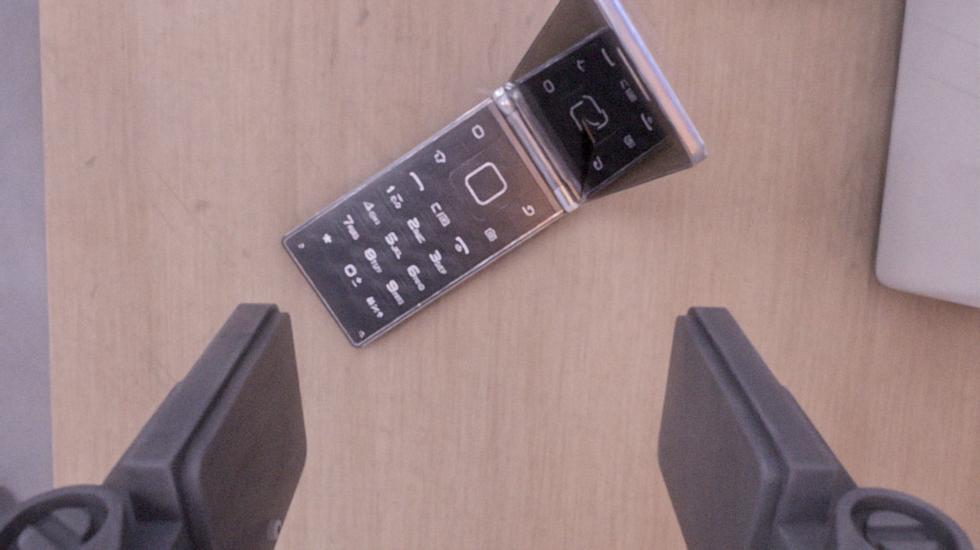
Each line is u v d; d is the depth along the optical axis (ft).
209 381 0.274
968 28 0.600
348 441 0.787
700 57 0.738
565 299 0.769
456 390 0.780
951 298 0.615
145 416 0.781
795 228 0.761
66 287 0.762
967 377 0.784
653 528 0.803
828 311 0.773
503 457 0.790
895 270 0.690
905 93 0.687
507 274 0.765
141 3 0.726
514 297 0.768
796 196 0.757
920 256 0.651
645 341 0.775
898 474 0.797
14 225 3.679
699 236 0.761
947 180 0.618
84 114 0.739
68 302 0.764
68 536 0.216
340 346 0.773
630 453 0.791
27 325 3.746
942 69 0.632
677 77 0.740
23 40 3.564
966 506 0.803
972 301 0.587
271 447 0.317
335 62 0.735
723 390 0.280
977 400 0.787
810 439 0.245
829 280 0.769
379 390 0.780
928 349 0.779
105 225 0.754
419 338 0.773
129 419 0.781
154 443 0.238
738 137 0.749
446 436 0.787
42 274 3.713
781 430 0.250
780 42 0.737
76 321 0.767
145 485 0.232
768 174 0.754
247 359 0.297
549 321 0.772
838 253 0.765
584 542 0.804
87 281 0.761
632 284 0.767
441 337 0.773
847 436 0.791
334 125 0.743
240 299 0.765
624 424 0.787
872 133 0.749
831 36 0.736
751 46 0.737
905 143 0.683
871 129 0.749
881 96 0.745
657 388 0.782
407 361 0.776
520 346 0.775
